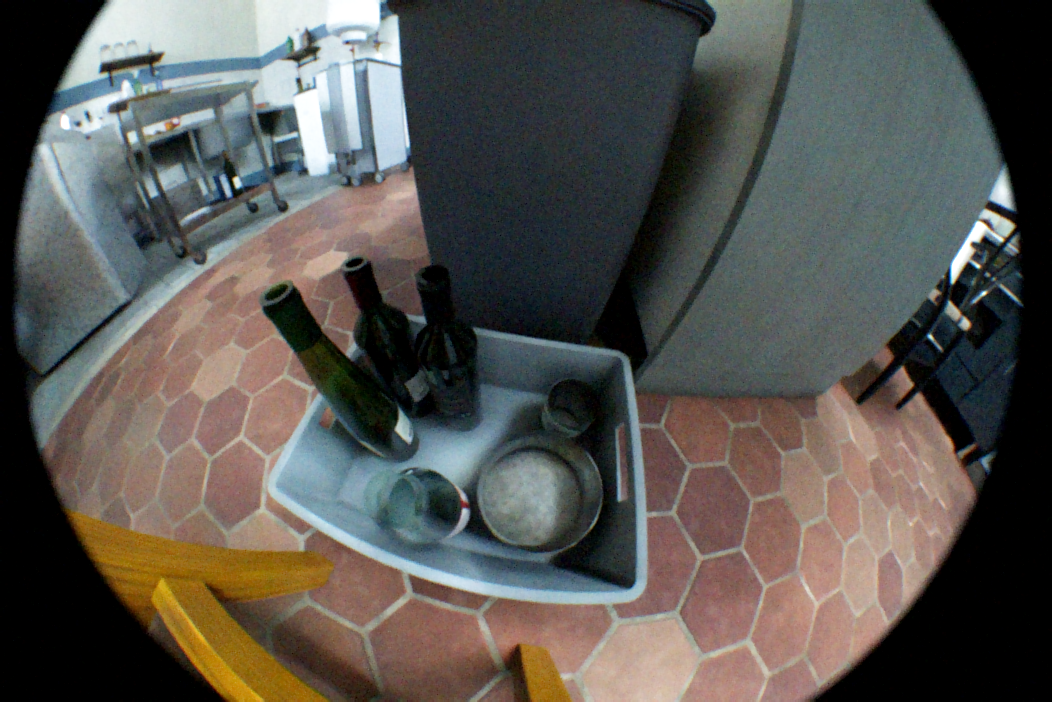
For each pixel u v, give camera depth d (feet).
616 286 2.419
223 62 3.216
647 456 1.147
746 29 0.442
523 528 0.846
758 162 0.571
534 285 1.411
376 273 2.310
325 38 4.455
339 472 0.858
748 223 0.692
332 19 3.205
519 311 1.574
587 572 0.607
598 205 1.038
